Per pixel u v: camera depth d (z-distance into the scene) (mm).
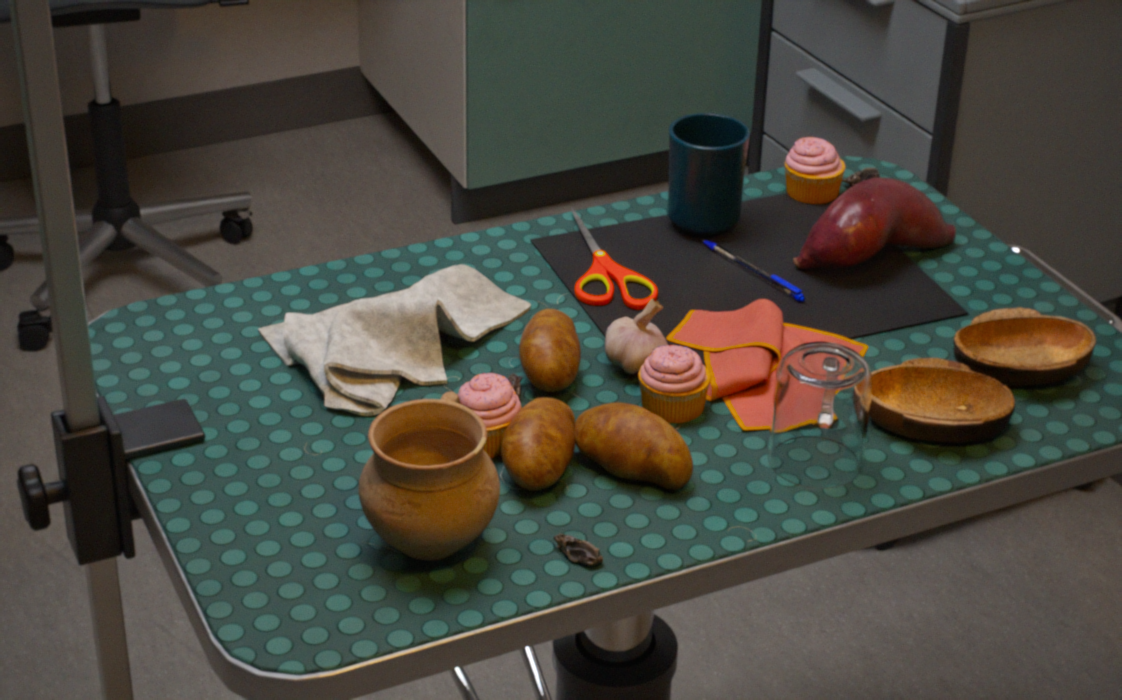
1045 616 2736
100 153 3311
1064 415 1717
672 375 1675
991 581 2798
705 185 1920
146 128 3826
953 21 2415
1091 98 2594
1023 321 1797
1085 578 2808
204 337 1798
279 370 1755
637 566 1531
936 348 1805
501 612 1482
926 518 1621
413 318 1735
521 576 1518
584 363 1773
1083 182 2665
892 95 2570
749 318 1805
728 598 2756
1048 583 2797
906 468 1647
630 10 3500
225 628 1461
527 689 2592
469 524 1486
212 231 3608
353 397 1694
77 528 1656
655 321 1831
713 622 2712
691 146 1902
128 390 1723
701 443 1672
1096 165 2661
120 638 1744
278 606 1483
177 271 3485
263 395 1721
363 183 3777
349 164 3842
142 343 1788
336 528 1564
